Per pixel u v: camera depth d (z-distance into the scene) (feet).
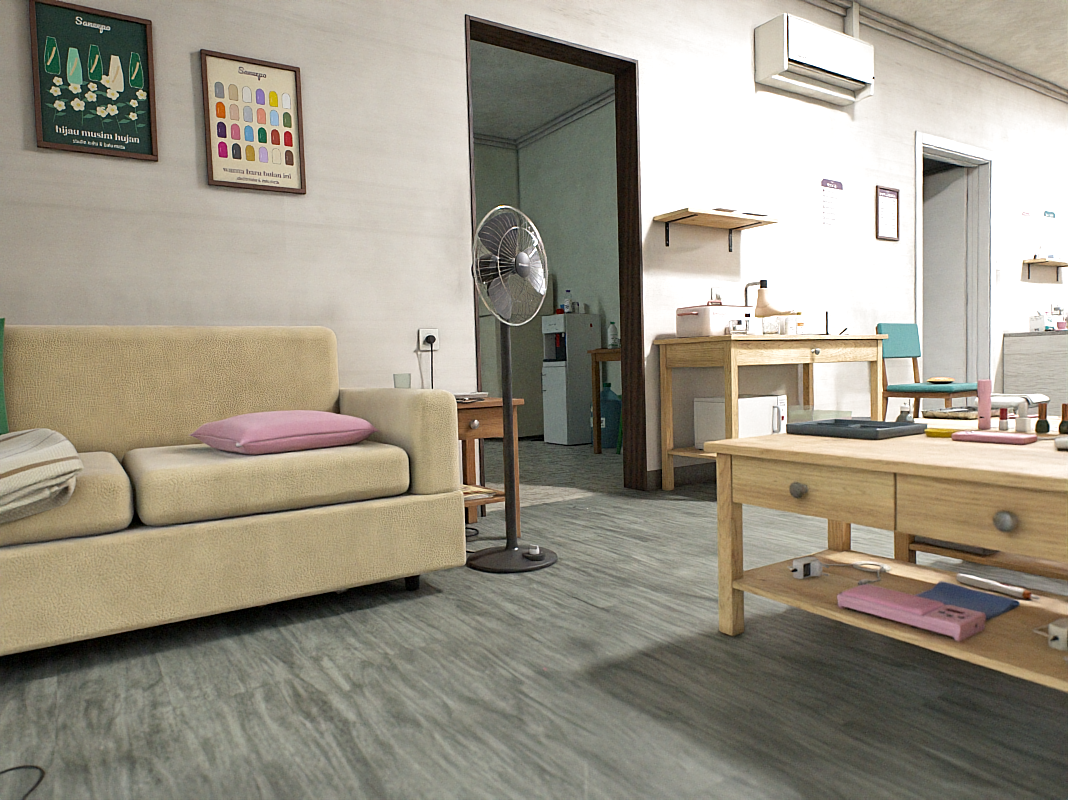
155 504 5.397
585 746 3.963
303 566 5.975
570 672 4.922
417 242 9.500
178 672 5.116
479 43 15.404
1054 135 19.229
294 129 8.583
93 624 5.178
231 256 8.272
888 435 5.377
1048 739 3.893
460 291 9.861
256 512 5.837
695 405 11.692
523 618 6.003
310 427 6.326
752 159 12.924
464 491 8.910
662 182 11.783
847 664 4.918
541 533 9.025
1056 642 4.028
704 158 12.280
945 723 4.094
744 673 4.825
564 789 3.567
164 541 5.410
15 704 4.686
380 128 9.181
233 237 8.277
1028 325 18.757
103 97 7.528
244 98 8.272
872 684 4.607
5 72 7.101
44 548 5.020
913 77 15.583
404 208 9.388
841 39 13.115
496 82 17.543
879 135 14.976
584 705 4.439
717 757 3.814
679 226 12.015
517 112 19.658
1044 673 3.738
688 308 11.317
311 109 8.709
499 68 16.725
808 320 13.908
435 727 4.222
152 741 4.158
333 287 8.917
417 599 6.581
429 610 6.271
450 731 4.170
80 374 6.848
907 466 4.186
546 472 14.163
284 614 6.280
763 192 13.107
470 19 9.800
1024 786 3.479
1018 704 4.289
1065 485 3.524
